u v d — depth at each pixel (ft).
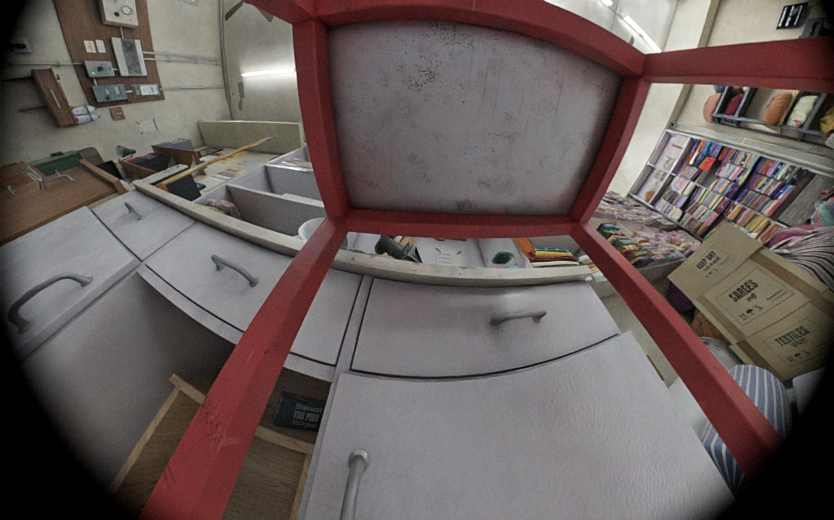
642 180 6.085
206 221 0.762
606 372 0.372
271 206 2.168
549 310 0.772
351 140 0.639
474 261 2.908
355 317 0.651
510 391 0.391
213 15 3.259
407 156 0.674
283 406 0.511
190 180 1.522
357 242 2.832
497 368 0.509
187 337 0.484
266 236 0.801
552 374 0.426
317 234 0.611
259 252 0.772
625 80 0.406
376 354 0.523
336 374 0.420
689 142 3.340
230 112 6.368
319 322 0.577
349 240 2.488
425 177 0.722
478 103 0.558
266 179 2.973
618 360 0.402
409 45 0.460
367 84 0.528
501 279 0.892
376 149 0.659
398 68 0.501
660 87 4.279
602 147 0.584
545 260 1.960
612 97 0.474
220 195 1.874
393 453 0.212
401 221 0.738
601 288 1.865
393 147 0.655
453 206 0.799
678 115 3.894
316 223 1.124
